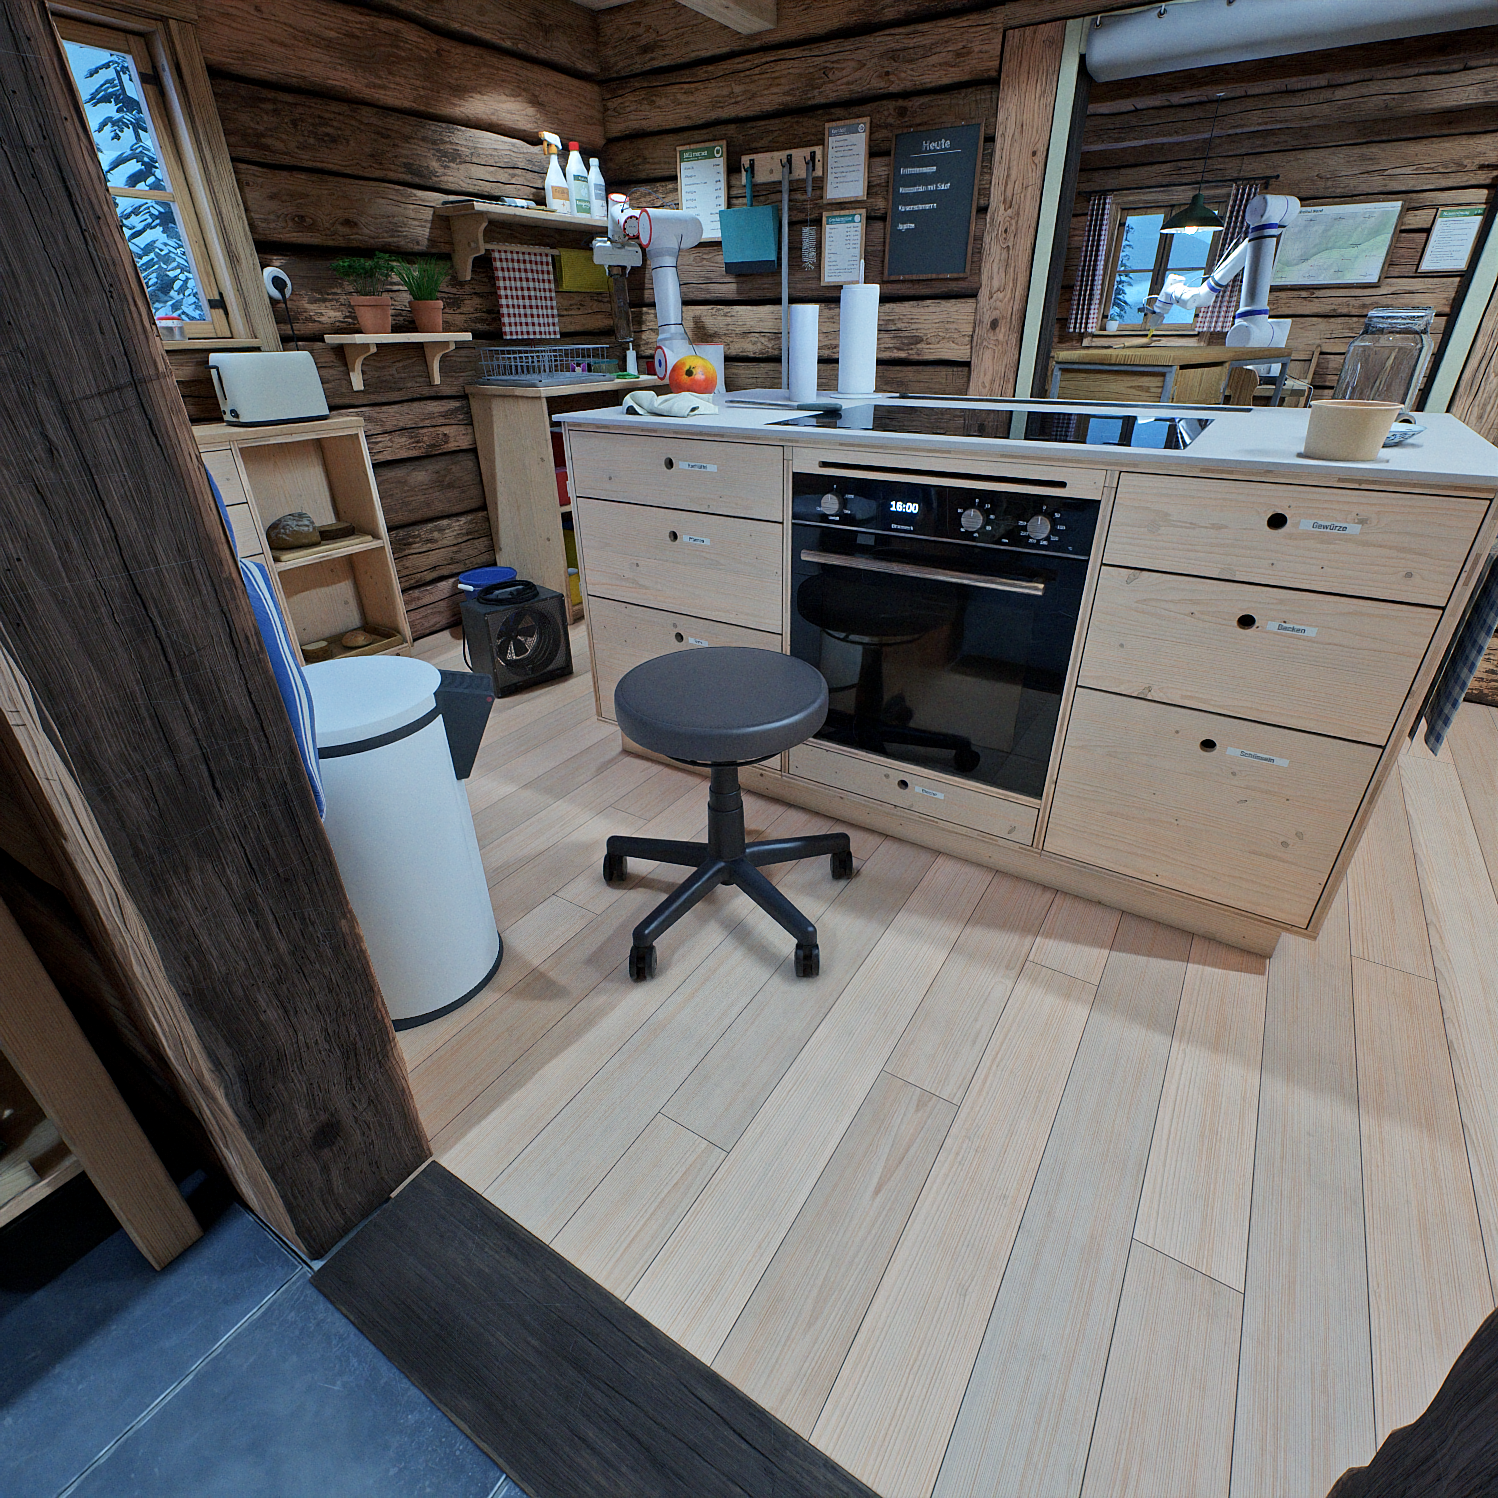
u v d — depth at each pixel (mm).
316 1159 1006
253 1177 1013
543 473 3005
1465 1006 1424
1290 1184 1135
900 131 2704
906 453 1459
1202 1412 900
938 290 2862
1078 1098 1264
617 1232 1084
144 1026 964
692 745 1313
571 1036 1383
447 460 3080
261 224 2333
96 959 966
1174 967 1517
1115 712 1452
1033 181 2576
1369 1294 1007
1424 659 1174
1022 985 1479
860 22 2653
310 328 2531
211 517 720
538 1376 933
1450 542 1103
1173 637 1346
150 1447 881
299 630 2715
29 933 1158
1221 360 3092
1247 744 1354
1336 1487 490
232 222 2254
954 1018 1411
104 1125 938
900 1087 1285
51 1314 1001
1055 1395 915
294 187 2380
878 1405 908
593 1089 1287
